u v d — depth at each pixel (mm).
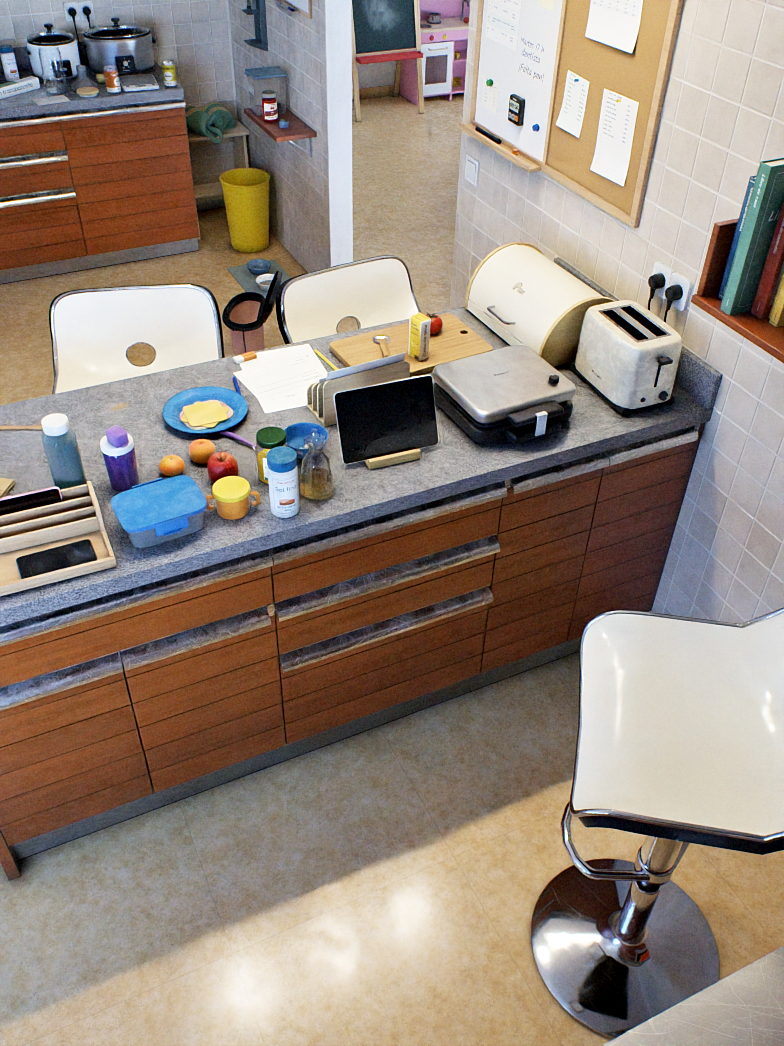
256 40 4662
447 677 2669
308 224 4799
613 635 1885
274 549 2075
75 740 2162
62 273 4932
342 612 2301
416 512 2187
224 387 2465
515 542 2433
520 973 2219
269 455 1990
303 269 5035
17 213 4603
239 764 2572
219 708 2316
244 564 2043
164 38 4964
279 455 1990
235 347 4061
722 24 2084
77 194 4667
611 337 2349
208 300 2826
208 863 2415
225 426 2294
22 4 4599
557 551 2536
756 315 1976
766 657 1818
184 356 2894
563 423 2372
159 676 2156
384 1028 2119
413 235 5399
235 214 5030
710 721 1759
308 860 2428
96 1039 2089
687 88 2228
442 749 2699
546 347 2512
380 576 2279
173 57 5039
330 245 4605
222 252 5173
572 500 2431
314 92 4268
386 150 6459
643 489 2538
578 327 2522
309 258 4923
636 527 2631
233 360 2569
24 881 2367
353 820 2519
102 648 2027
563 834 2072
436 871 2412
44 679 2012
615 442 2350
